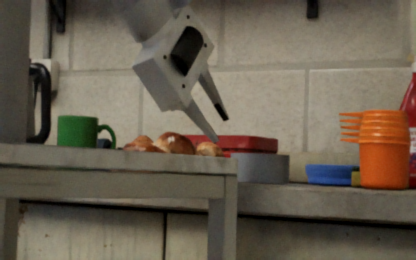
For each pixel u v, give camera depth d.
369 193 1.083
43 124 1.729
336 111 1.759
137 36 1.223
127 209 1.297
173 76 1.222
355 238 1.115
